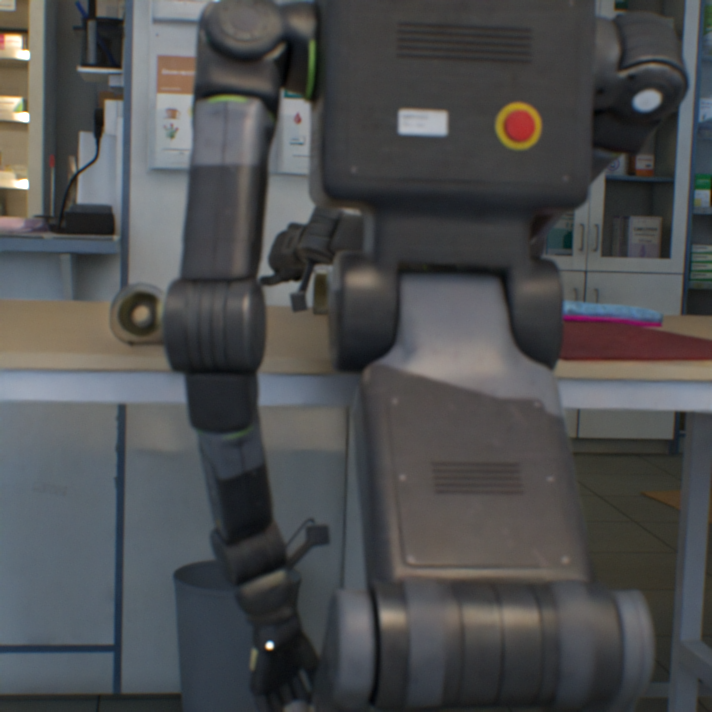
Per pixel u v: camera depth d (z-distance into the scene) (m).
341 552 2.925
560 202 1.546
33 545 2.847
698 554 2.626
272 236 2.837
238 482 1.545
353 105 1.506
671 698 2.678
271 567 1.639
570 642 1.310
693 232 6.221
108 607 2.879
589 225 5.762
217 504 1.574
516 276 1.559
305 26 1.553
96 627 2.881
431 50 1.513
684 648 2.620
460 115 1.521
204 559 2.892
